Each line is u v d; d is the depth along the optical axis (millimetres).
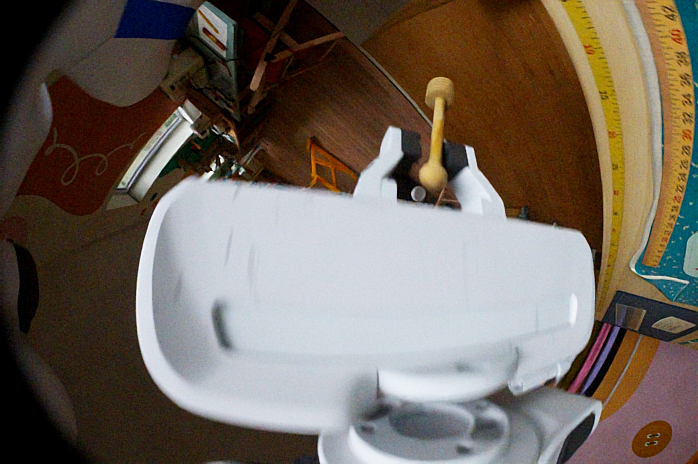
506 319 76
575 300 90
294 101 2293
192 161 2910
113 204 1292
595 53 106
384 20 275
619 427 639
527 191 1654
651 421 485
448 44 894
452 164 102
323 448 50
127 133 915
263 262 55
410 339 63
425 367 58
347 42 1157
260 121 2918
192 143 2236
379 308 61
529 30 610
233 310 50
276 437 1118
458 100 1239
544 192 1533
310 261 60
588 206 1332
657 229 196
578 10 82
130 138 992
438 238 74
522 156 1361
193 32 525
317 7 282
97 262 1030
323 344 55
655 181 158
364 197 80
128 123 855
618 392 848
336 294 59
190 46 627
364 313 62
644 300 344
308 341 54
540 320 81
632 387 794
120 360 682
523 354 70
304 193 66
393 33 964
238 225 56
